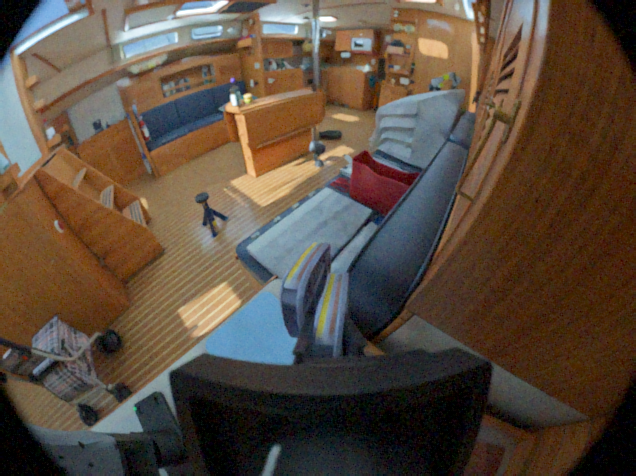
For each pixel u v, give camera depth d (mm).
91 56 820
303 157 2292
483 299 119
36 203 339
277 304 338
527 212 72
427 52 1663
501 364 127
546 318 77
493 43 763
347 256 690
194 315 988
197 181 1996
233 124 1716
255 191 1822
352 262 253
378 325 276
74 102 1094
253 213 1607
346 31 3142
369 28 2999
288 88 3402
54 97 691
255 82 2621
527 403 107
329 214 866
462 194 139
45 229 386
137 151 2052
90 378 397
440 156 452
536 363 91
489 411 177
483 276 111
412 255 238
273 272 675
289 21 2452
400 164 1300
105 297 781
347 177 1151
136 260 1119
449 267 131
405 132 1217
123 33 864
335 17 2308
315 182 1914
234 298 1087
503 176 75
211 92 2485
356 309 290
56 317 380
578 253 51
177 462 115
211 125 2378
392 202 828
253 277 798
